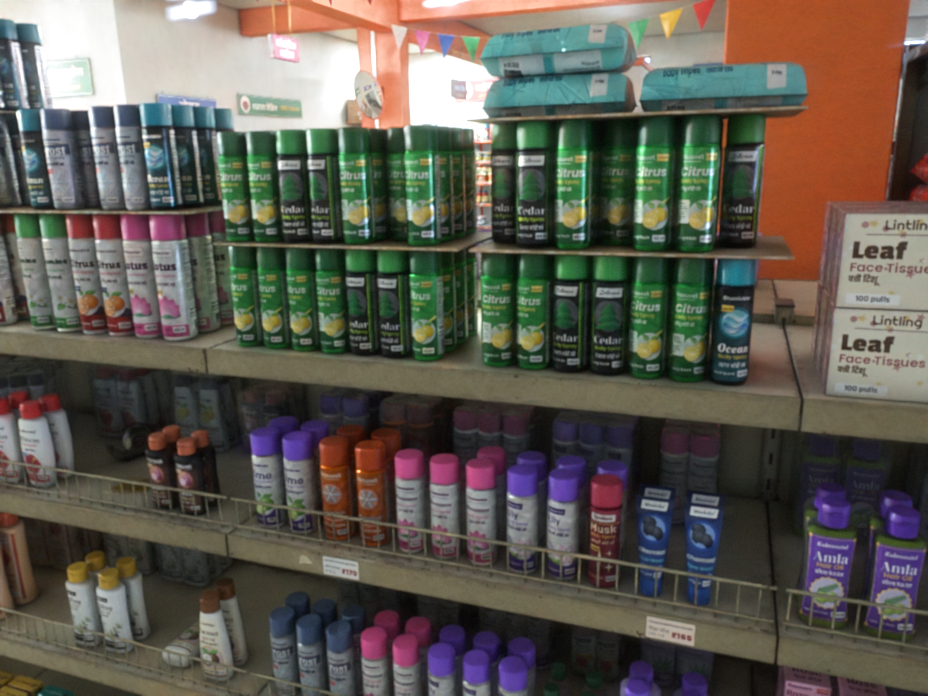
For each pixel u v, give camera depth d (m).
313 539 1.211
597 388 0.961
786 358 1.053
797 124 2.045
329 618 1.355
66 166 1.223
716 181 0.890
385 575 1.157
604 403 0.962
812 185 2.070
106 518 1.345
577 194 0.938
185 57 6.762
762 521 1.264
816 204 2.079
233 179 1.108
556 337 0.998
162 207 1.167
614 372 0.982
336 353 1.127
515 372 1.013
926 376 0.849
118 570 1.501
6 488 1.456
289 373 1.124
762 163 0.914
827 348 0.898
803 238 2.112
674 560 1.149
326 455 1.189
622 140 0.952
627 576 1.109
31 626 1.593
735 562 1.140
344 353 1.130
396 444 1.226
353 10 6.073
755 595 1.055
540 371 1.015
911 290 0.831
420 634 1.288
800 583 1.030
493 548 1.141
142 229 1.203
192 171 1.206
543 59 0.969
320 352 1.139
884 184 2.009
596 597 1.058
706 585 1.024
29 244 1.286
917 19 8.651
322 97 9.011
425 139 0.993
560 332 0.991
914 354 0.847
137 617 1.526
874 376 0.868
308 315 1.128
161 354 1.202
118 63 6.078
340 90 9.402
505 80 1.007
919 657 0.920
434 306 1.053
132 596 1.512
